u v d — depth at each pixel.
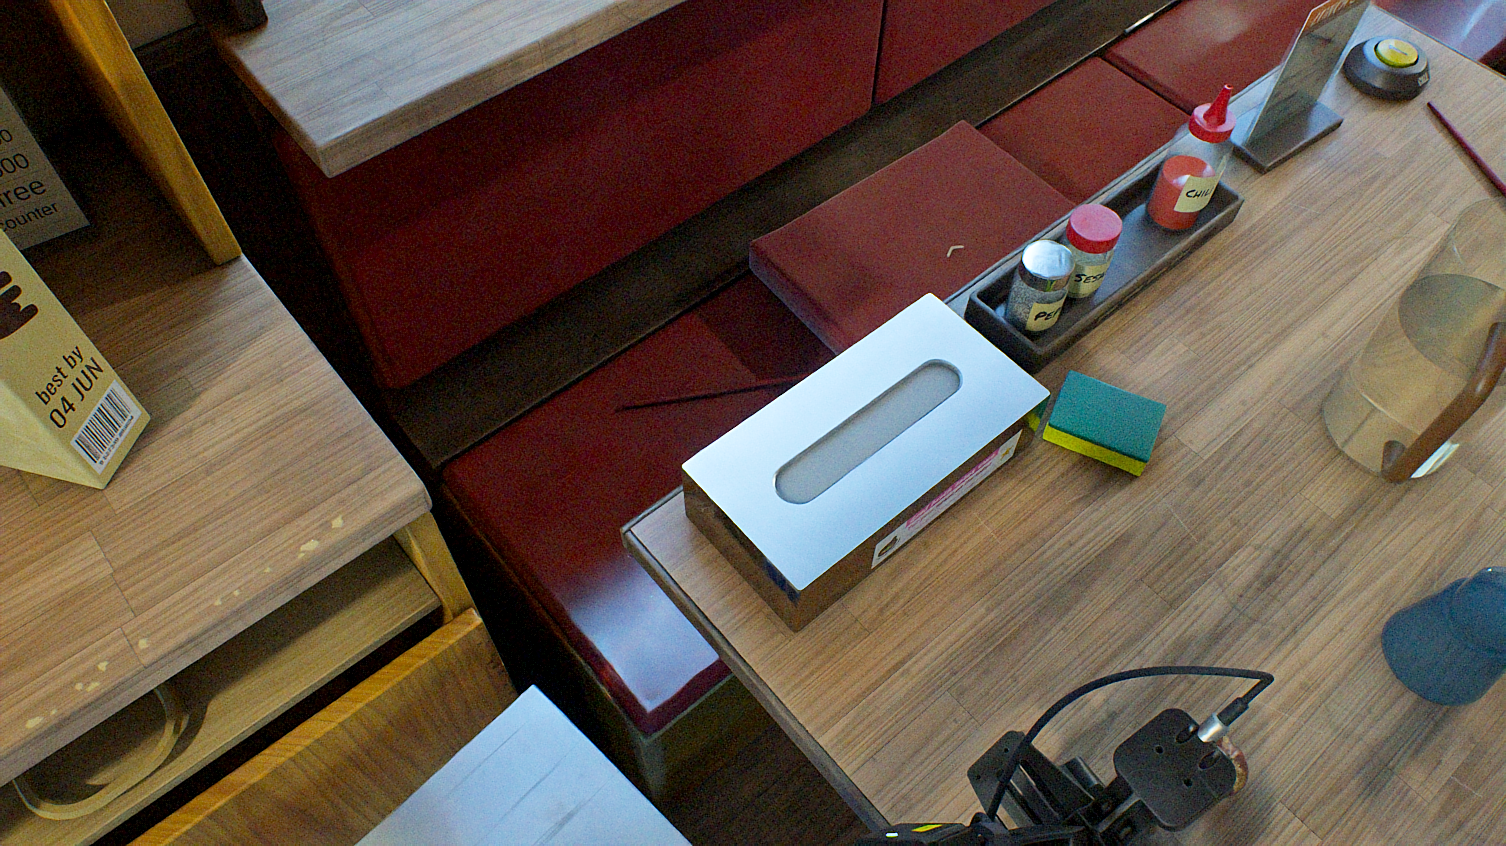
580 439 1.190
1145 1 1.633
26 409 0.545
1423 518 0.841
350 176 0.910
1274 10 1.619
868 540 0.750
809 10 1.162
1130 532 0.831
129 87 0.588
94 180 0.742
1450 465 0.868
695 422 1.204
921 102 1.503
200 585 0.580
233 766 0.958
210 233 0.680
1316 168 1.050
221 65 0.837
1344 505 0.846
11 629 0.565
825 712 0.751
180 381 0.652
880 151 1.449
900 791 0.722
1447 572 0.816
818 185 1.413
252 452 0.625
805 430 0.796
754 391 1.228
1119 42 1.577
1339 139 1.073
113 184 0.740
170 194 0.674
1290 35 1.587
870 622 0.788
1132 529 0.832
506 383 1.235
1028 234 1.297
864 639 0.781
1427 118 1.092
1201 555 0.821
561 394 1.225
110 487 0.612
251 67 0.777
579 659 1.092
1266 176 1.043
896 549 0.812
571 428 1.198
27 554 0.588
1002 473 0.858
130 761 0.700
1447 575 0.815
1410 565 0.819
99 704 0.554
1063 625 0.789
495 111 0.968
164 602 0.574
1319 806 0.721
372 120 0.750
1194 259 0.984
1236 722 0.751
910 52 1.342
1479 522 0.840
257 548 0.592
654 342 1.264
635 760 1.183
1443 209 1.022
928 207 1.319
